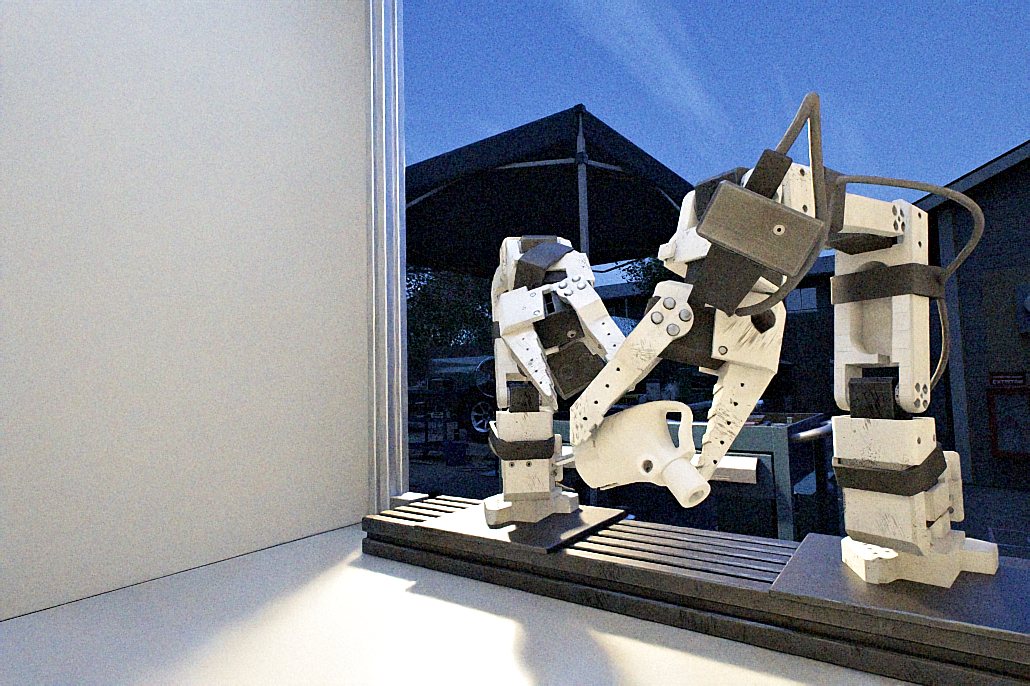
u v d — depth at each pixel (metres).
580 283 0.380
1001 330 4.592
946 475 0.420
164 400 0.589
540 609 0.472
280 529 0.684
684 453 0.277
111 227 0.560
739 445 1.218
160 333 0.590
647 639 0.413
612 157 3.228
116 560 0.546
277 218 0.707
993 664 0.330
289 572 0.581
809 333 8.885
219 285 0.643
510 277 0.429
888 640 0.359
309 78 0.758
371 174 0.818
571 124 2.999
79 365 0.532
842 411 8.573
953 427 4.999
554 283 0.399
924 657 0.345
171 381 0.596
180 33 0.625
